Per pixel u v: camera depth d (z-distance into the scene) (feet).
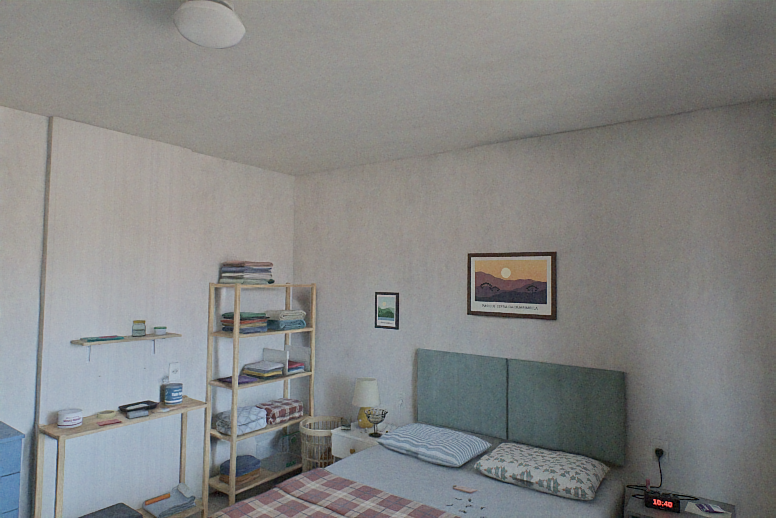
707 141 8.367
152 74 7.273
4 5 5.453
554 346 9.748
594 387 9.065
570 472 7.876
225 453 12.397
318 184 13.868
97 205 9.830
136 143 10.485
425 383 11.218
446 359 10.919
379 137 10.365
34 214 9.117
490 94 7.874
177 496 10.694
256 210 13.306
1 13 5.622
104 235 9.930
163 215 10.953
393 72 7.084
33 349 9.072
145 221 10.619
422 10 5.437
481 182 10.856
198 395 11.807
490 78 7.248
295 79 7.384
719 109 8.285
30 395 9.023
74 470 9.422
